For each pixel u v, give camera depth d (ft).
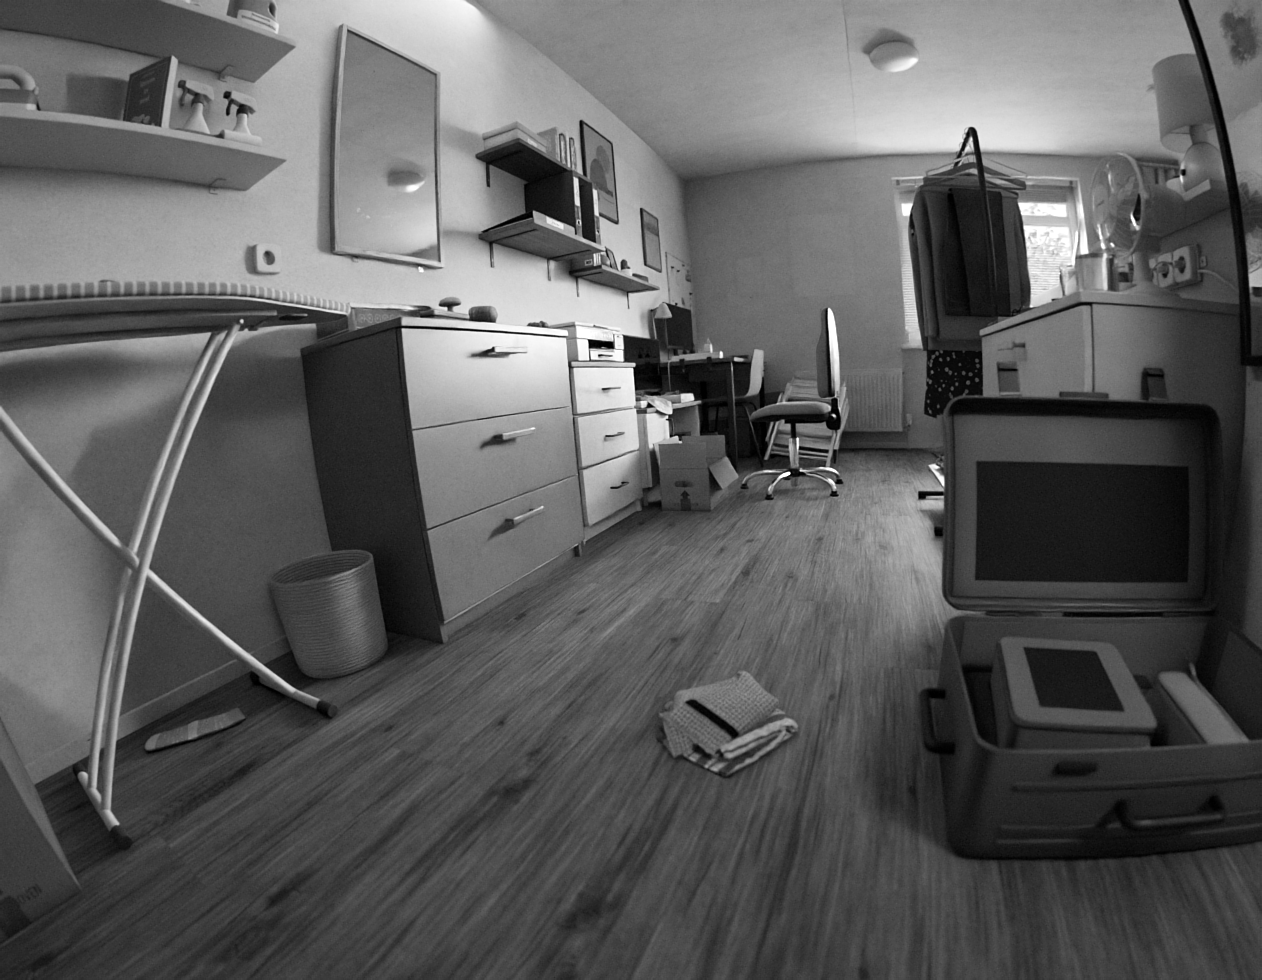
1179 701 1.705
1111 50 5.218
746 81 8.390
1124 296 2.308
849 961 1.411
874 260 12.605
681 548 6.375
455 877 1.900
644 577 5.492
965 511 2.807
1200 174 1.976
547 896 1.822
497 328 4.629
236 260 3.391
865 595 4.547
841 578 5.000
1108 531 2.466
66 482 2.316
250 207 3.403
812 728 2.818
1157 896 1.224
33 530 2.094
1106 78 6.079
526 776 2.588
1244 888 1.041
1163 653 2.214
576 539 6.118
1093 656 2.069
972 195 5.296
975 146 4.677
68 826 1.653
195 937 1.325
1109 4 4.144
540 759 2.729
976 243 5.443
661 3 5.939
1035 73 6.653
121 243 2.450
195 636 3.252
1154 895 1.235
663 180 12.300
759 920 1.651
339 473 4.219
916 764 2.382
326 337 4.026
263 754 2.636
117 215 2.363
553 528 5.664
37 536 2.121
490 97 6.078
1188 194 2.098
